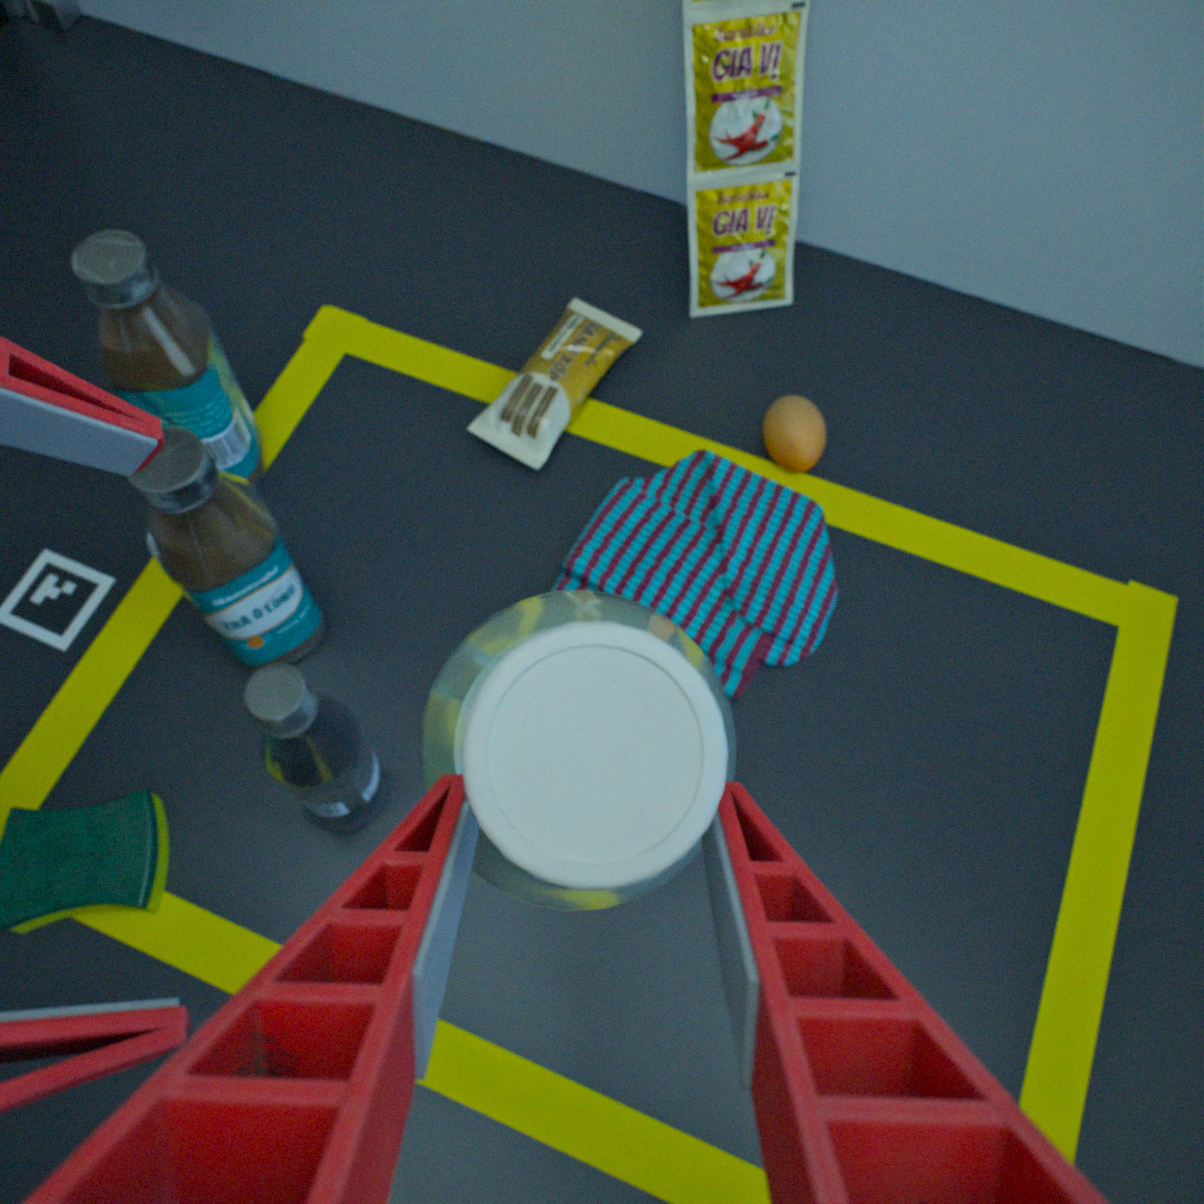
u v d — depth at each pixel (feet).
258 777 2.099
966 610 2.310
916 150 2.428
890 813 2.099
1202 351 2.594
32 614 2.247
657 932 1.983
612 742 0.374
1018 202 2.439
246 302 2.654
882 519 2.410
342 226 2.780
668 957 1.963
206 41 3.036
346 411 2.509
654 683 0.378
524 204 2.833
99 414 0.491
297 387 2.536
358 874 0.375
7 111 2.943
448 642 2.243
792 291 2.718
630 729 0.375
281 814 2.066
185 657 2.212
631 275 2.728
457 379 2.560
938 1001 1.940
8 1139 1.800
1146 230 2.371
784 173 2.406
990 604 2.318
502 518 2.386
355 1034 0.307
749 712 2.189
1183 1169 1.825
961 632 2.285
